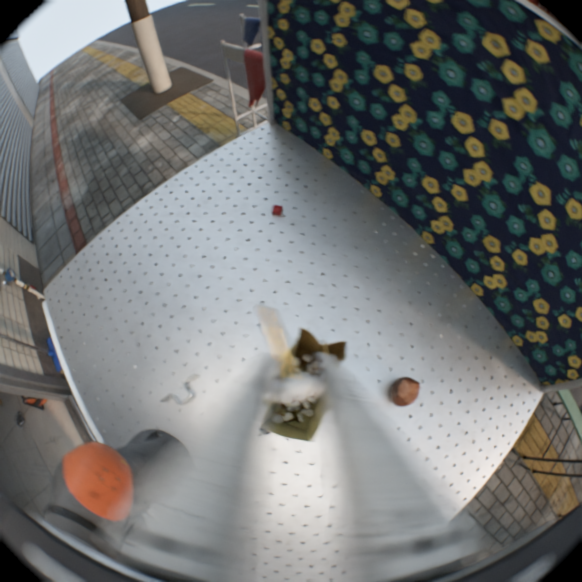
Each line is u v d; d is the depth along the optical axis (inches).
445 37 13.92
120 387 30.48
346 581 21.05
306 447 28.39
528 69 9.99
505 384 29.68
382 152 32.29
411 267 35.67
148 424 29.01
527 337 28.55
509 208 21.85
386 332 32.78
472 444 27.27
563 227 16.74
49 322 33.48
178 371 31.39
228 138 85.77
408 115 24.84
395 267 35.68
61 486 10.03
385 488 2.01
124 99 104.18
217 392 30.60
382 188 37.25
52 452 49.97
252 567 22.28
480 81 15.05
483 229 26.74
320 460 27.82
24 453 47.89
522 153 16.63
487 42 11.13
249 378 4.70
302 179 40.82
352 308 33.86
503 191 21.30
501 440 26.95
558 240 18.03
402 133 27.45
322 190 40.04
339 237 37.23
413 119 24.73
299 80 33.04
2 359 33.36
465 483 25.38
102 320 33.54
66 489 9.94
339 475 2.86
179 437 28.62
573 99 8.04
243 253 36.56
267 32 28.18
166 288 35.04
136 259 36.64
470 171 23.42
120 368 31.33
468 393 29.70
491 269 29.05
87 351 31.98
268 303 34.20
